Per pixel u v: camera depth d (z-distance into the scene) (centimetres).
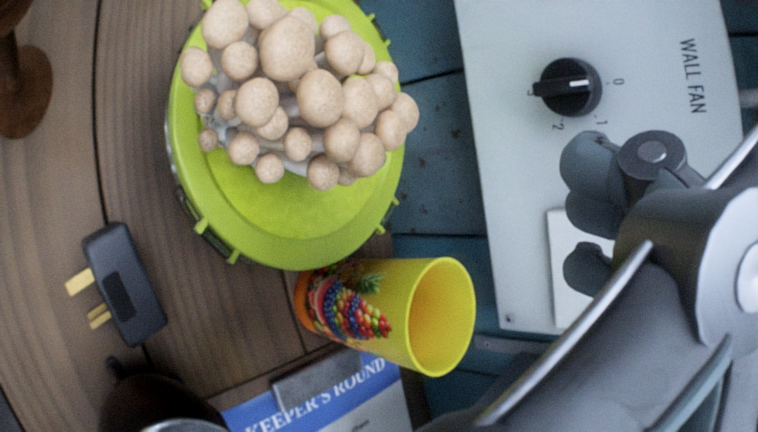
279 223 19.6
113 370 14.5
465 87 34.8
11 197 10.6
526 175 28.6
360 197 24.7
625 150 9.1
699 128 21.9
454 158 36.7
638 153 8.8
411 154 39.0
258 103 11.1
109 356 16.1
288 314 30.3
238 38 11.5
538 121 27.4
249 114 11.1
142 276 16.4
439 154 37.4
